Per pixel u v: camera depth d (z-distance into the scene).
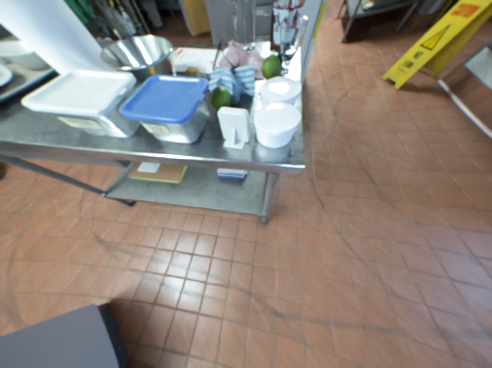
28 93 0.619
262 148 0.408
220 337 0.894
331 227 1.134
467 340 0.862
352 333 0.868
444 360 0.833
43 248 1.256
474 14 1.493
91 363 0.777
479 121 1.485
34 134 0.503
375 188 1.264
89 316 0.895
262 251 1.090
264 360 0.841
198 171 1.191
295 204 1.248
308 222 1.166
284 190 1.322
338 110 1.781
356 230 1.111
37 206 1.452
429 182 1.254
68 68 0.574
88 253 1.199
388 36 2.418
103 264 1.148
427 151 1.397
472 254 1.021
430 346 0.851
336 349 0.845
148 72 0.499
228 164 0.410
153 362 0.882
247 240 1.138
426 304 0.917
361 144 1.504
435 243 1.050
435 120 1.558
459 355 0.841
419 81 1.859
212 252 1.115
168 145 0.445
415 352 0.840
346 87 1.979
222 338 0.891
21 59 0.658
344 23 2.828
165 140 0.457
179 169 1.169
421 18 2.266
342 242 1.079
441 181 1.252
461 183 1.236
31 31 0.511
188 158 0.416
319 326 0.883
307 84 2.103
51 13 0.505
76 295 1.076
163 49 0.592
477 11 1.485
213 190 1.091
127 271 1.108
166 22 3.749
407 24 2.404
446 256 1.016
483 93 1.511
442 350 0.845
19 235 1.331
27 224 1.372
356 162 1.403
